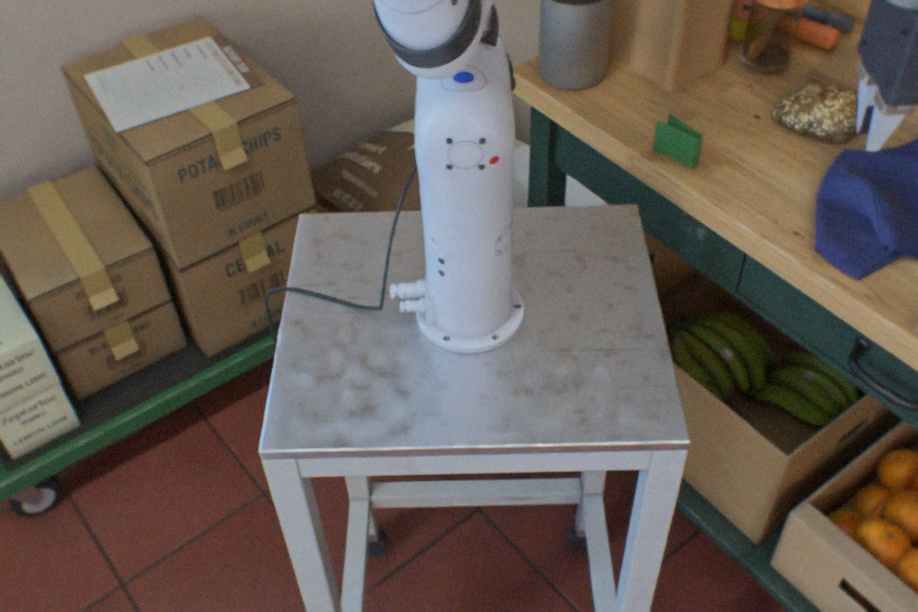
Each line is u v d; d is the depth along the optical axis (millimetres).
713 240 1246
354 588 1535
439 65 827
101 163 1940
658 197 1301
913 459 1503
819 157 1215
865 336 1098
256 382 2123
